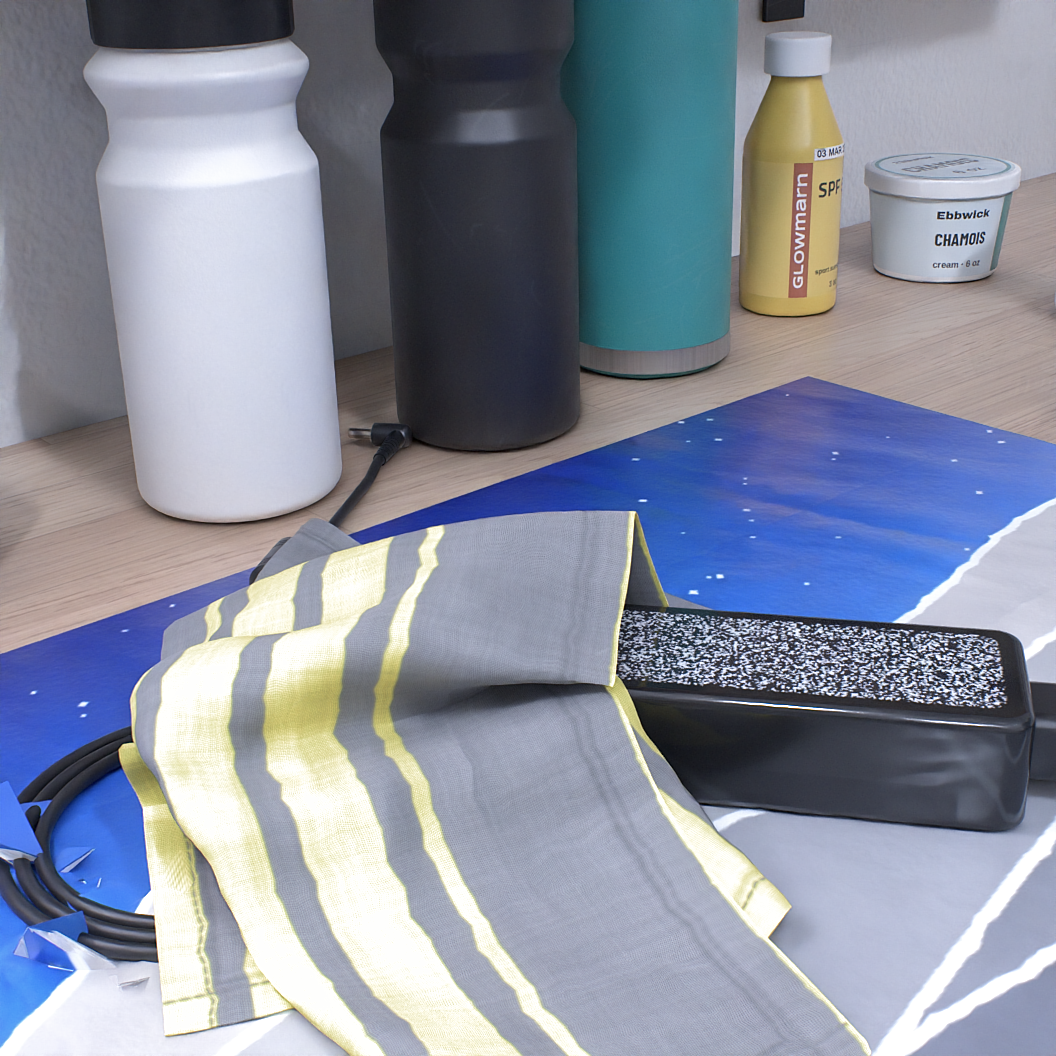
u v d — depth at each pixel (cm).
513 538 37.5
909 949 32.1
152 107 48.2
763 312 75.9
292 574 39.2
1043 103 104.4
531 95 55.1
